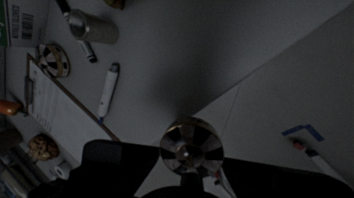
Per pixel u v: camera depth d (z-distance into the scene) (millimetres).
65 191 66
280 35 121
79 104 276
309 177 57
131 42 183
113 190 69
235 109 1010
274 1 115
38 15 219
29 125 430
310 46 737
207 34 143
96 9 187
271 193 62
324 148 871
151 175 1697
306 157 930
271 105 907
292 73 806
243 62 139
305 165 950
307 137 888
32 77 311
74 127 312
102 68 220
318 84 777
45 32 246
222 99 1023
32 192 65
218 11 133
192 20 144
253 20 124
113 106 241
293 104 857
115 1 155
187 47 156
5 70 364
